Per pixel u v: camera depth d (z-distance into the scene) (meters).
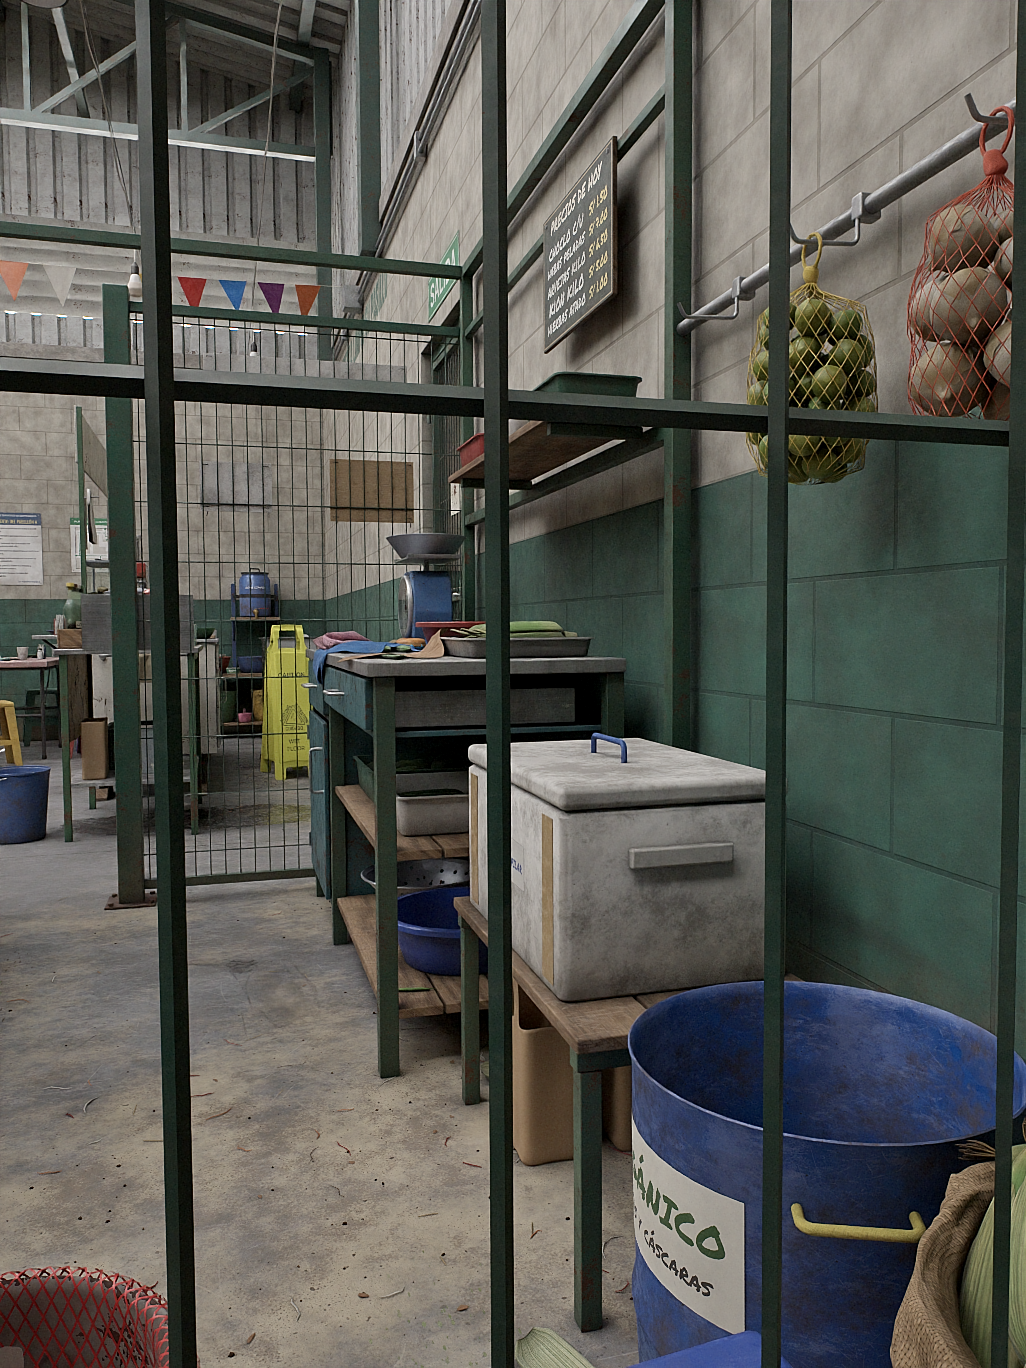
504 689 0.159
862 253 1.460
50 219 8.416
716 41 1.869
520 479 2.813
